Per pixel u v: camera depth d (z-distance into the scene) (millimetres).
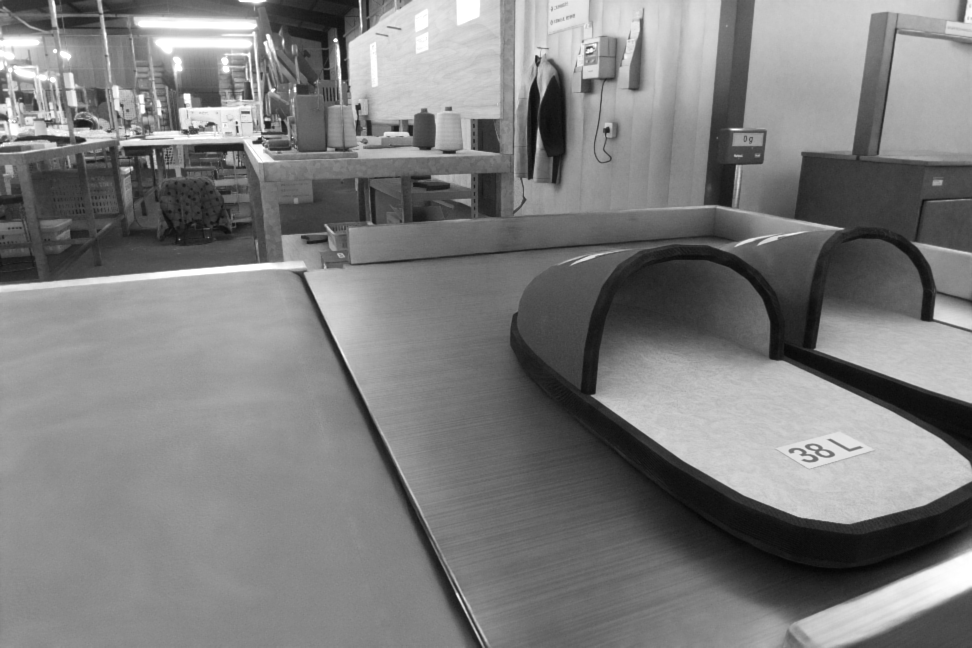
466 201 6386
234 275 537
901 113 3311
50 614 164
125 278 542
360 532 202
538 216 658
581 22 3966
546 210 4746
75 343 372
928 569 138
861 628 122
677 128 3238
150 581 178
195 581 178
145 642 156
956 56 3351
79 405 290
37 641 155
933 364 312
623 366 312
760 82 2914
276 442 258
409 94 2611
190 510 212
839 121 3162
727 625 170
